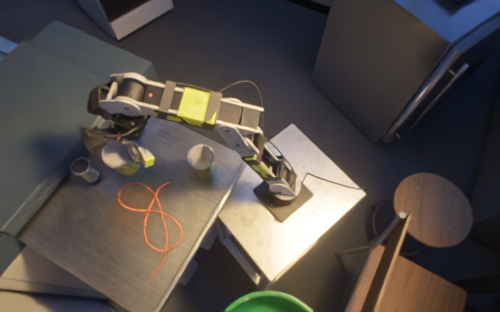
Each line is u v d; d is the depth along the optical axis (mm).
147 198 959
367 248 1376
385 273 932
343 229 1812
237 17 2550
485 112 2158
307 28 2498
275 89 2241
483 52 1550
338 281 1692
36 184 902
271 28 2498
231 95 2218
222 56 2372
